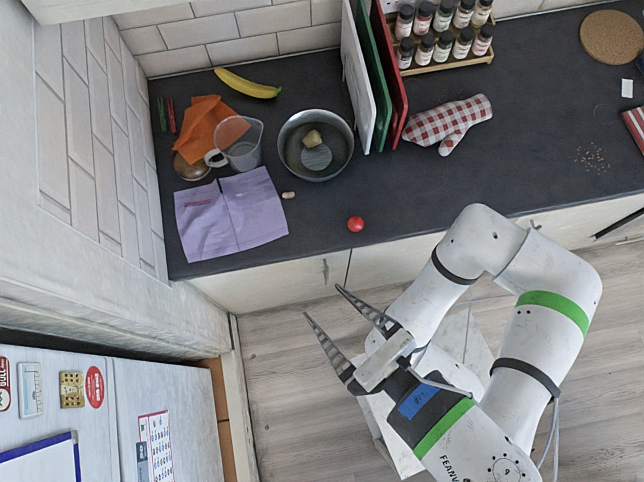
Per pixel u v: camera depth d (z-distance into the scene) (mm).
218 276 1399
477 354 1389
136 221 1092
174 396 1366
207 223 1295
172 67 1396
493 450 574
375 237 1286
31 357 725
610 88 1406
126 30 1235
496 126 1375
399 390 652
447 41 1313
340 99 1402
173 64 1385
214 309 1750
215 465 1671
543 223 1552
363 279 1871
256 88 1371
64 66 857
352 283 1906
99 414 904
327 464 1972
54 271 678
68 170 800
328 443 1994
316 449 1988
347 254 1445
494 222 898
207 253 1275
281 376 2068
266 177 1333
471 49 1402
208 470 1572
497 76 1420
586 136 1364
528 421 733
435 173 1336
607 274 2181
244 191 1322
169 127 1380
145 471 1062
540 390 760
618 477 1952
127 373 1069
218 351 1796
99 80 1013
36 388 714
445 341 1399
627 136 1363
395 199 1316
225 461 1793
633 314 2131
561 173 1334
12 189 613
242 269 1297
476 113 1328
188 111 1358
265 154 1355
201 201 1314
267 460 1977
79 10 741
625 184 1324
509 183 1326
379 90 1179
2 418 636
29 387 697
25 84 697
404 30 1314
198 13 1224
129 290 950
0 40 652
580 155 1348
